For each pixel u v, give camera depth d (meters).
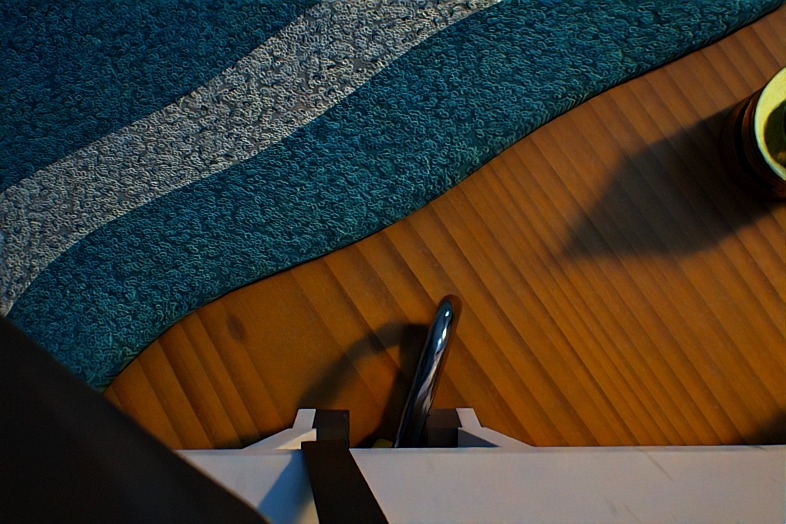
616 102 0.193
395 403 0.198
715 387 0.186
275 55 0.204
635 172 0.192
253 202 0.201
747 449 0.138
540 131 0.196
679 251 0.189
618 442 0.189
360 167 0.196
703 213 0.188
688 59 0.191
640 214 0.191
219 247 0.202
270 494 0.117
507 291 0.195
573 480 0.123
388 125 0.196
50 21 0.216
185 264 0.203
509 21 0.193
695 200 0.189
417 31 0.197
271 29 0.205
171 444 0.208
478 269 0.197
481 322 0.196
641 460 0.132
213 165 0.205
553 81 0.189
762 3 0.181
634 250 0.191
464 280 0.197
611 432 0.189
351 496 0.098
